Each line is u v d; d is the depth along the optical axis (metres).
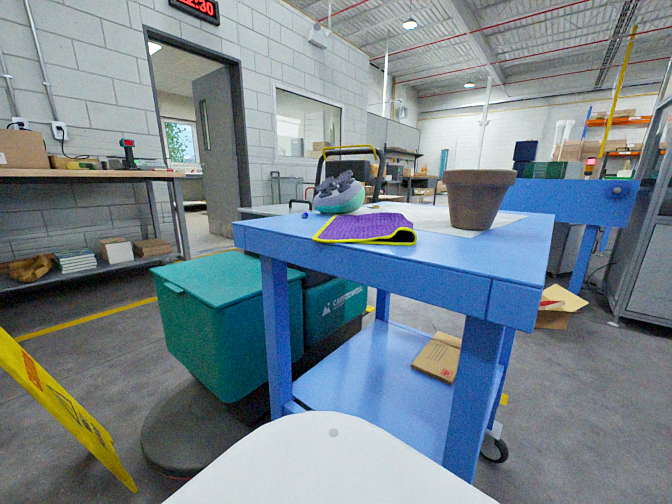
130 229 2.518
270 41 3.263
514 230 0.484
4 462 0.867
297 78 3.669
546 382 1.240
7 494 0.782
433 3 7.625
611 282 1.999
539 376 1.277
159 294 0.919
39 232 2.070
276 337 0.591
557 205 1.870
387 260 0.330
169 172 2.043
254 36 3.098
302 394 0.674
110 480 0.821
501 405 1.111
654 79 10.235
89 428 0.778
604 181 1.684
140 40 2.325
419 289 0.313
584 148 6.470
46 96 1.972
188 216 5.842
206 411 0.927
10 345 0.660
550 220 0.604
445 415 0.621
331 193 0.619
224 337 0.717
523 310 0.252
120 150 2.356
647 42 9.484
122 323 1.674
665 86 1.786
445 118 14.890
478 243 0.385
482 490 0.809
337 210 0.612
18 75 1.858
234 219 3.664
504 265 0.290
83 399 1.112
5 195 1.909
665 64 10.007
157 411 0.955
